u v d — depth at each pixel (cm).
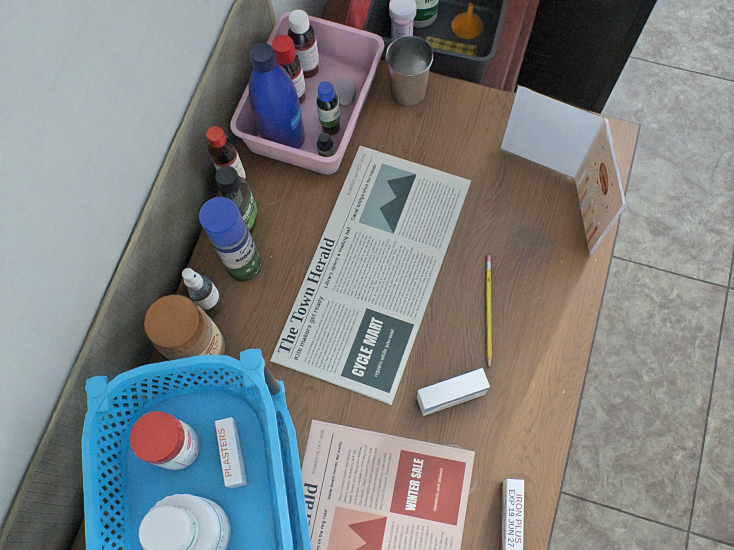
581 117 105.3
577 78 193.2
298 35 123.0
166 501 78.8
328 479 105.8
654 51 214.8
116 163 90.7
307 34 122.8
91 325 96.0
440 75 127.5
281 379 110.8
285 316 114.0
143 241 102.7
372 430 108.1
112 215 93.4
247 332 113.3
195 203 117.3
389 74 120.4
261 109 110.0
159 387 89.1
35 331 83.4
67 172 80.8
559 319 112.9
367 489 105.2
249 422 90.1
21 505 89.8
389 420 108.5
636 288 191.5
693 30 216.9
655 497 174.6
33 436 89.4
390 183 120.7
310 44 125.2
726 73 211.9
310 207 119.9
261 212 119.8
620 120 123.9
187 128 106.5
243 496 87.3
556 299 113.9
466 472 105.7
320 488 105.4
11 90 68.1
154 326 98.0
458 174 121.3
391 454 106.7
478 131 123.8
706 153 203.7
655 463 177.1
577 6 169.8
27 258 77.9
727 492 174.6
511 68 149.9
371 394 109.5
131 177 95.5
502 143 120.6
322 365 111.1
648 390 182.9
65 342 90.6
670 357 185.4
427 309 113.9
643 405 181.7
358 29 121.6
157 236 106.7
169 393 90.8
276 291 115.4
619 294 191.1
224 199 99.0
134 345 109.4
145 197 101.0
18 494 88.5
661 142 205.1
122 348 105.6
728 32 216.4
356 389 109.8
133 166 95.2
